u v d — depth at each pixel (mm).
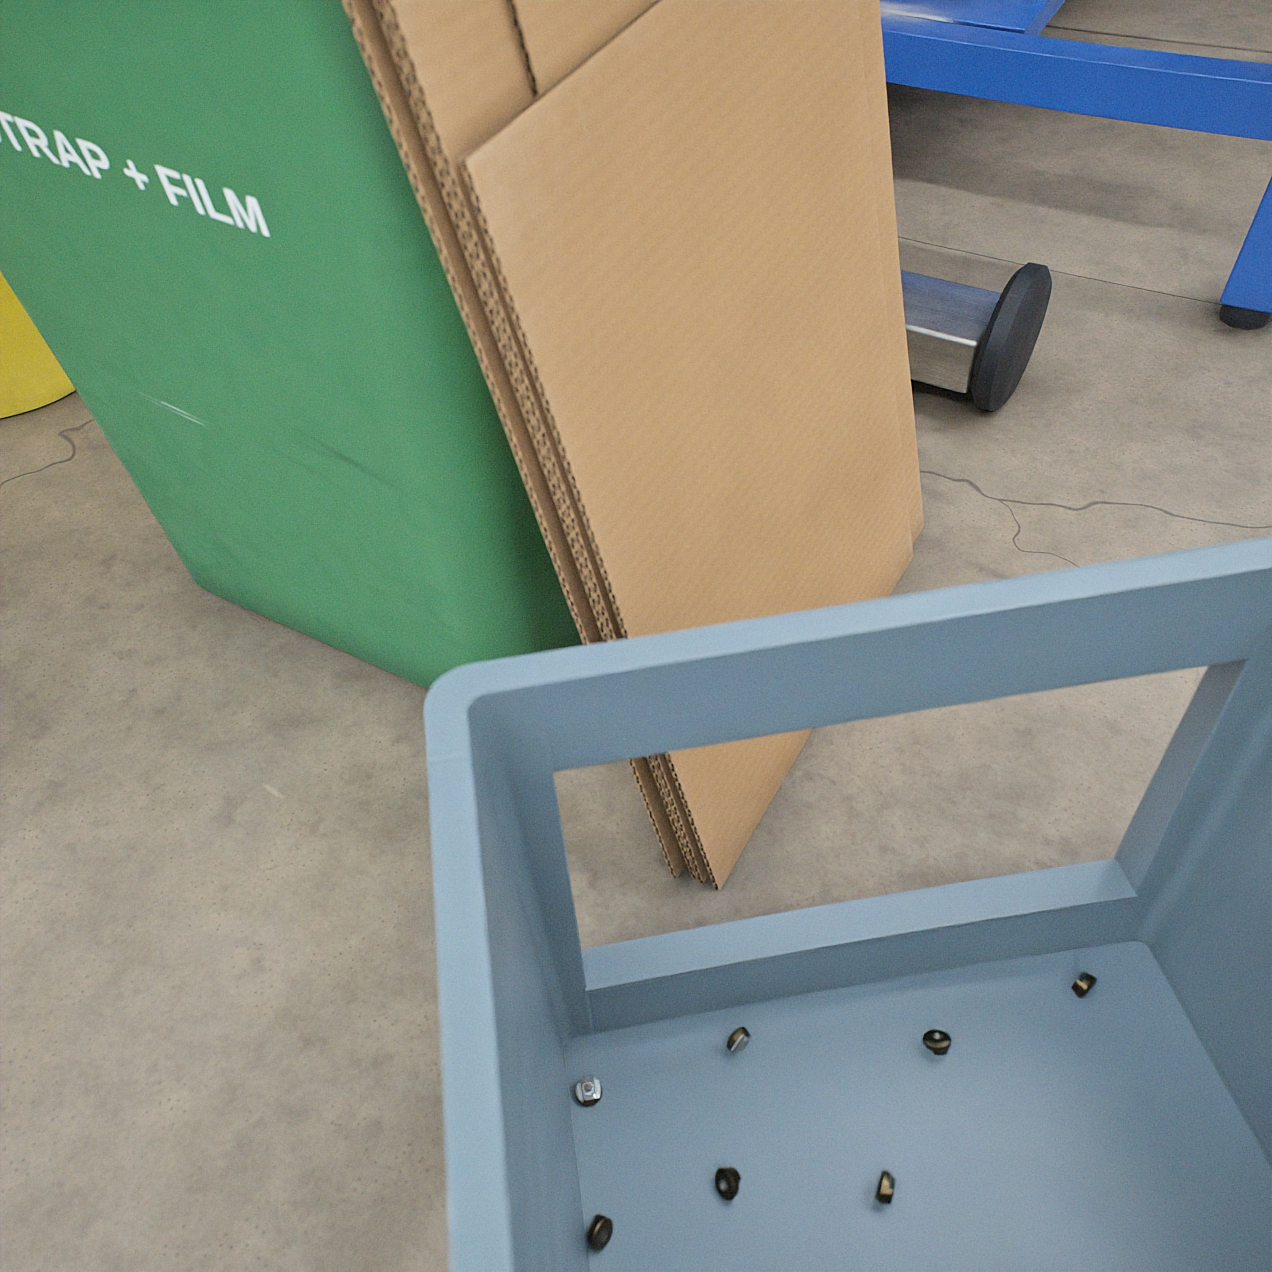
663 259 537
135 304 643
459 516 640
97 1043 664
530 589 716
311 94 467
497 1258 308
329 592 779
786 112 604
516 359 478
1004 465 948
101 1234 602
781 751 743
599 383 512
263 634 859
